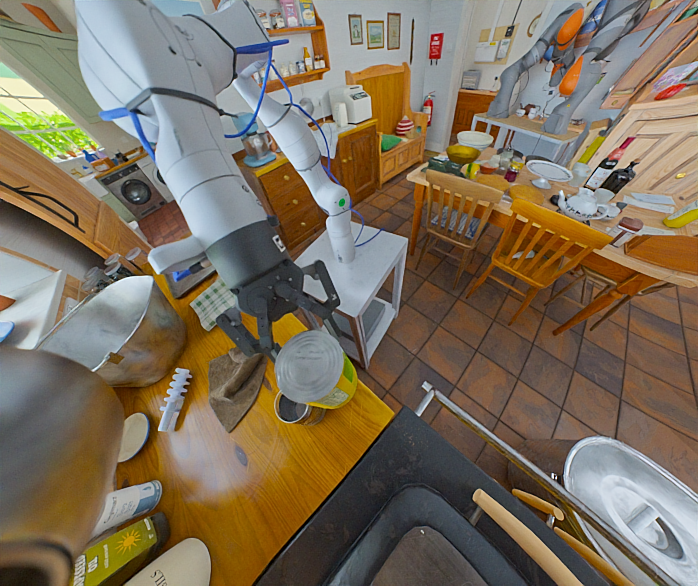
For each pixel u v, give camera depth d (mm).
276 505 335
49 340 402
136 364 414
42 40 2065
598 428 948
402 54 2171
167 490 354
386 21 1796
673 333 1180
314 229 2229
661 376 1045
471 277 1683
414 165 3055
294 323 572
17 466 63
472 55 2941
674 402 969
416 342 1411
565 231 757
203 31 181
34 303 518
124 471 378
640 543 491
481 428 402
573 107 1380
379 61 2029
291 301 217
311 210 2012
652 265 698
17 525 59
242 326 229
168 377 509
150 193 3119
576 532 523
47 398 77
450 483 331
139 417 438
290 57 1456
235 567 284
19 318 482
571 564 252
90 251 896
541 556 228
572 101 1363
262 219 191
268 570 280
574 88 1303
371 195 2621
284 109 412
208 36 185
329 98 1913
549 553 231
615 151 862
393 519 281
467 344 1359
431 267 1794
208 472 373
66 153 2527
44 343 429
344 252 815
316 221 2139
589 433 943
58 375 86
